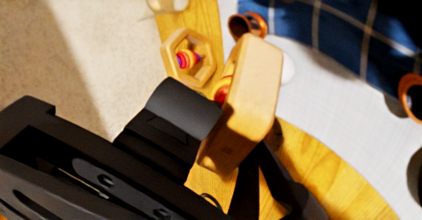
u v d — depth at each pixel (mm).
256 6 76
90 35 228
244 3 83
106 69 292
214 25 159
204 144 98
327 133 110
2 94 237
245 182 87
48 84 268
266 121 61
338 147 105
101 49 257
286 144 199
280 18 68
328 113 97
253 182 88
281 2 52
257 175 89
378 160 62
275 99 57
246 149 80
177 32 173
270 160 71
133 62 300
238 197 89
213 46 194
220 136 82
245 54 54
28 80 244
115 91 336
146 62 309
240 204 86
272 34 91
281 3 53
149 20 235
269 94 57
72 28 205
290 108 139
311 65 81
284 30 76
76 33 215
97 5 184
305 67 88
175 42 179
